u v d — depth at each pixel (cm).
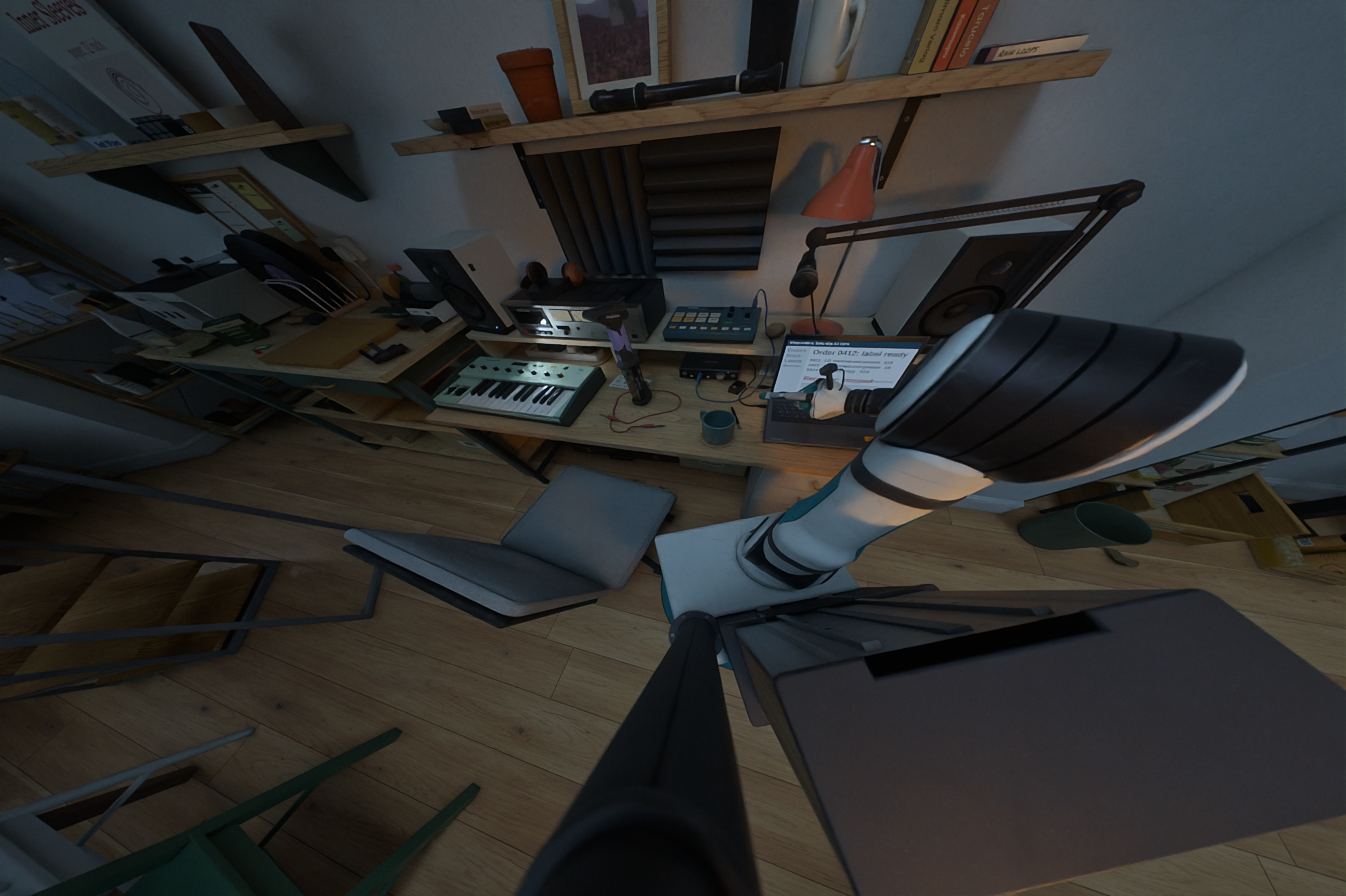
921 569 117.7
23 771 103.7
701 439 78.9
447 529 148.9
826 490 26.9
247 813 67.5
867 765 13.7
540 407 86.5
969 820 12.5
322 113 72.8
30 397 149.3
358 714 105.1
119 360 167.7
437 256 75.5
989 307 59.8
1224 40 42.2
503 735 98.0
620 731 11.0
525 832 84.5
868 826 12.6
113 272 145.6
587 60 51.9
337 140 77.5
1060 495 129.8
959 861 11.9
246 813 67.3
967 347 13.8
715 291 93.5
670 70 50.0
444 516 153.9
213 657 117.7
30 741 109.0
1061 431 12.6
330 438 201.9
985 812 12.6
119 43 65.4
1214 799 12.2
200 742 104.2
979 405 13.7
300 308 121.3
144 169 95.3
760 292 90.7
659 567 120.3
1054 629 25.0
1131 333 11.9
